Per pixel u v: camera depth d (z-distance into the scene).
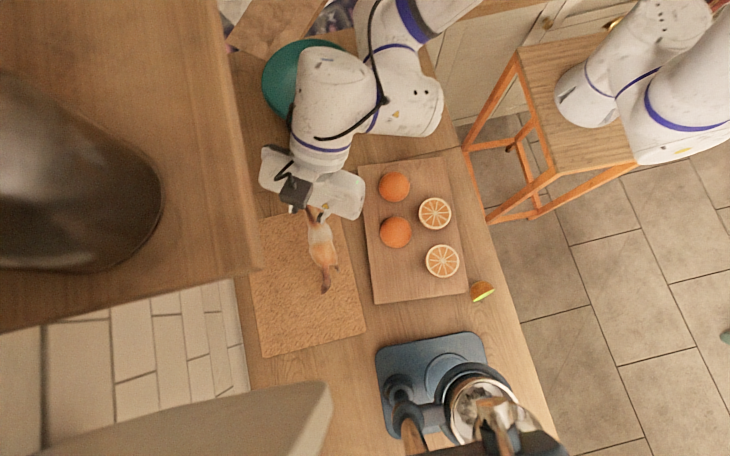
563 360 1.603
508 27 1.131
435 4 0.490
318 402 0.209
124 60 0.301
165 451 0.188
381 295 0.756
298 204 0.519
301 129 0.505
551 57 1.031
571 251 1.723
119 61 0.301
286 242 0.799
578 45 1.041
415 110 0.523
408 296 0.756
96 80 0.297
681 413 1.557
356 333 0.753
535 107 1.001
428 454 0.347
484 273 0.788
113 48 0.304
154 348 0.464
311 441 0.171
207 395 0.562
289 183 0.505
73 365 0.341
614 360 1.607
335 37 0.933
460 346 0.731
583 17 1.170
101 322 0.386
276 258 0.790
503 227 1.749
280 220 0.811
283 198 0.517
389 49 0.526
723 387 1.584
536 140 1.862
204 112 0.290
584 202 1.782
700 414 1.558
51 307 0.253
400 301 0.773
